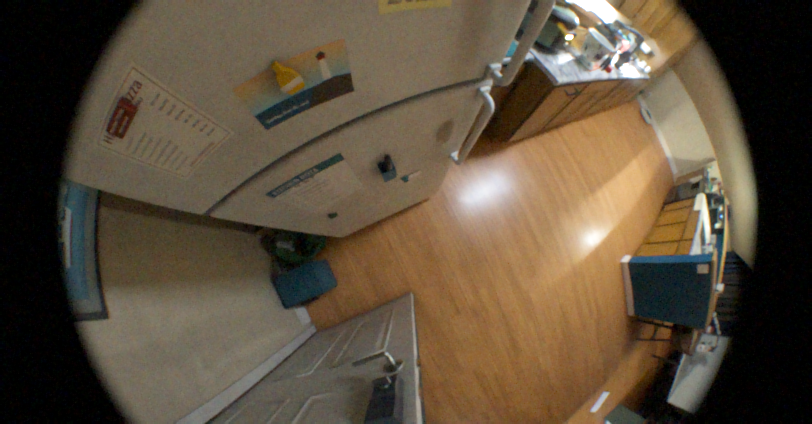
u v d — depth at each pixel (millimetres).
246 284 962
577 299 1409
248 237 1169
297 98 231
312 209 655
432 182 1072
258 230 1220
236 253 988
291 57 166
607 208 1523
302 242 1512
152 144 114
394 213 1537
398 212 1537
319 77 217
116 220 221
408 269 1479
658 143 1677
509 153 1599
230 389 449
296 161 372
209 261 744
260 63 149
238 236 1066
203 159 211
